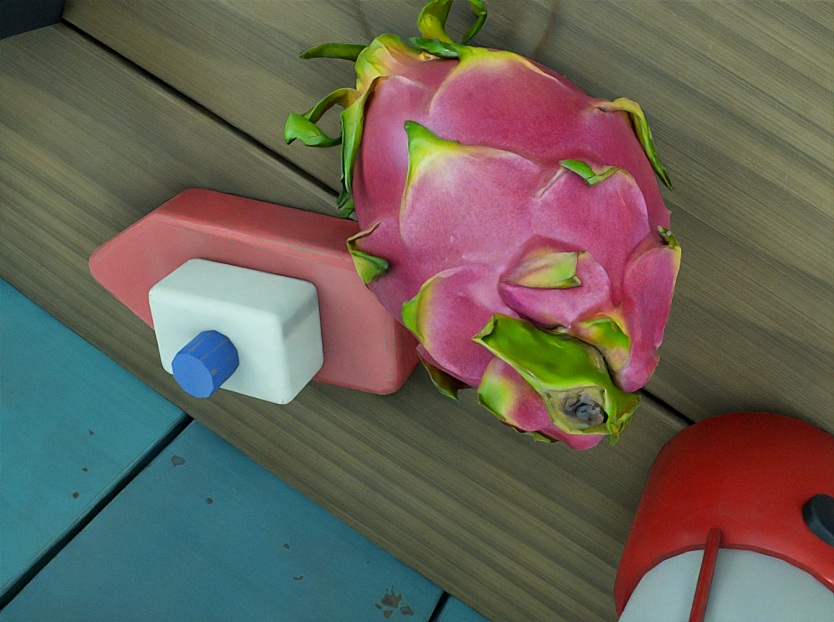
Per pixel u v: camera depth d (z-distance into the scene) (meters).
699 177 0.231
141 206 0.321
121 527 0.324
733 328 0.248
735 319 0.247
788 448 0.238
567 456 0.295
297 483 0.360
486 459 0.311
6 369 0.352
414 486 0.333
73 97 0.310
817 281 0.231
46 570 0.300
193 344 0.253
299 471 0.356
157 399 0.373
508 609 0.345
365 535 0.359
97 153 0.318
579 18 0.224
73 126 0.317
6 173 0.345
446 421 0.310
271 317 0.250
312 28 0.257
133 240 0.294
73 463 0.334
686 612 0.198
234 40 0.270
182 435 0.365
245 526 0.346
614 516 0.300
